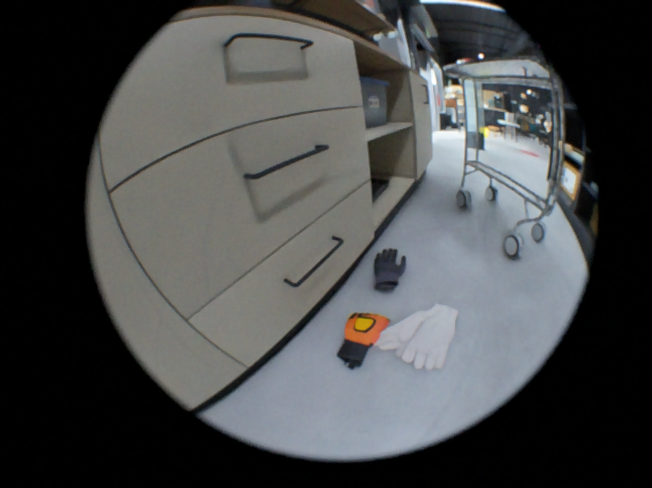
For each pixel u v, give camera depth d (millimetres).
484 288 573
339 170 507
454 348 406
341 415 275
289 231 400
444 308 537
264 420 231
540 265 524
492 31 2930
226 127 244
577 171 563
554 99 254
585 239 339
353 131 528
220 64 193
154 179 163
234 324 297
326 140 444
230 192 276
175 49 112
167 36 82
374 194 1076
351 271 809
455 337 442
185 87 163
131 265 131
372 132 715
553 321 250
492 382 224
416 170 1199
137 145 127
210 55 170
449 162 1983
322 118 417
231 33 176
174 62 125
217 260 268
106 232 92
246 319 323
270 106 300
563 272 394
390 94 1034
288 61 296
